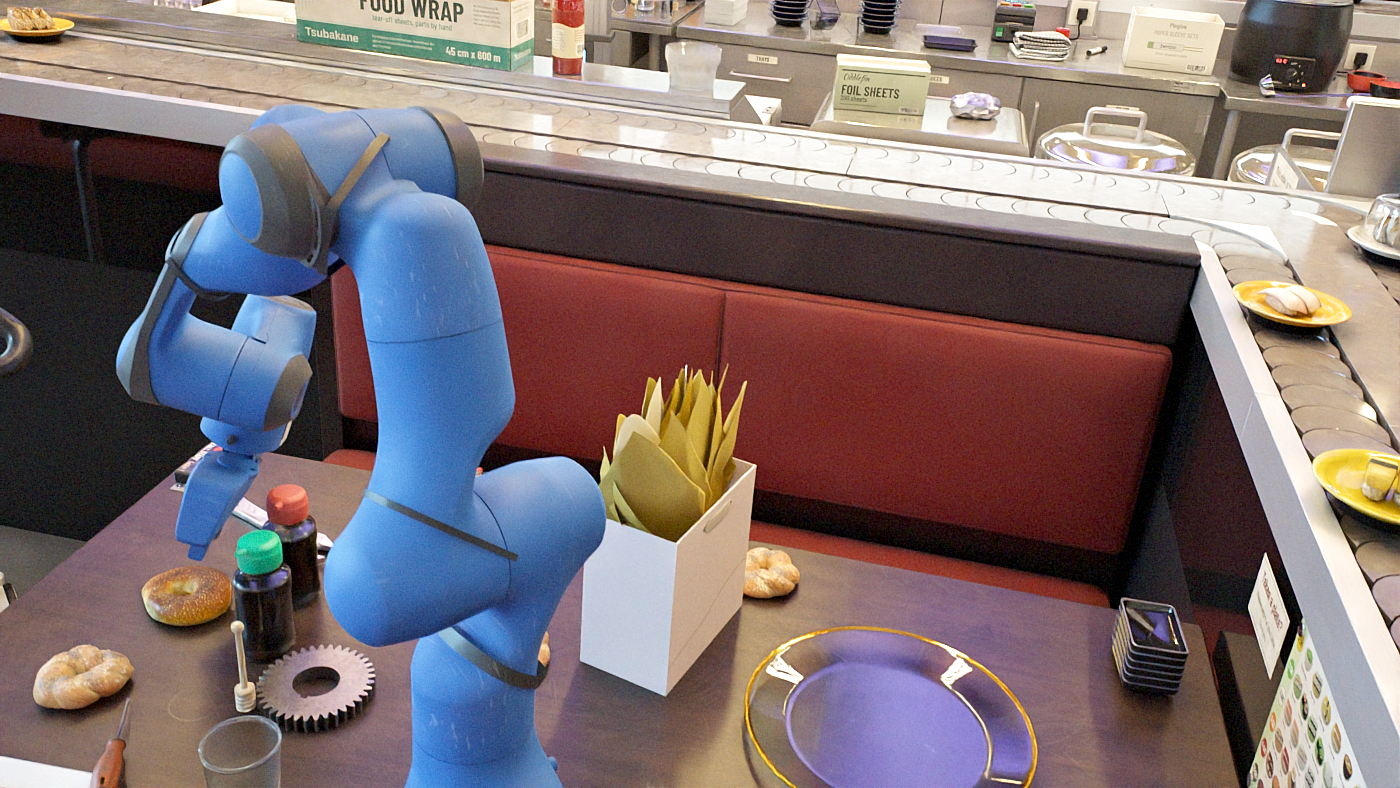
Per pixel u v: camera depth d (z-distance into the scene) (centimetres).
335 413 237.2
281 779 125.8
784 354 207.9
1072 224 198.8
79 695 131.9
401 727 133.3
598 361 216.4
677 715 137.7
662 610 135.8
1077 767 135.2
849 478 215.3
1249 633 144.0
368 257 96.5
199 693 136.1
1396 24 431.1
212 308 250.0
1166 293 193.3
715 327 209.0
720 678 143.8
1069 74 400.9
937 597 161.2
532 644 108.0
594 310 212.4
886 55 410.8
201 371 128.1
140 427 266.9
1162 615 150.7
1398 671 103.5
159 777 125.1
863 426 210.4
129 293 252.9
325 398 236.2
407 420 98.0
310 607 150.5
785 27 432.3
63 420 270.7
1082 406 200.0
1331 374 157.6
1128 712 143.9
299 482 175.3
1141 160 291.2
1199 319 185.7
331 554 99.1
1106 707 144.4
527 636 107.6
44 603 148.1
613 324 212.6
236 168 96.3
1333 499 129.1
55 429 272.2
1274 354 162.1
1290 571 127.0
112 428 268.6
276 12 341.6
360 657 140.5
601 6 378.4
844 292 204.8
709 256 207.5
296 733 131.6
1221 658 153.6
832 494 217.9
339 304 224.1
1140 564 209.9
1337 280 188.0
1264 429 143.8
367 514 98.9
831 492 217.7
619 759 131.2
